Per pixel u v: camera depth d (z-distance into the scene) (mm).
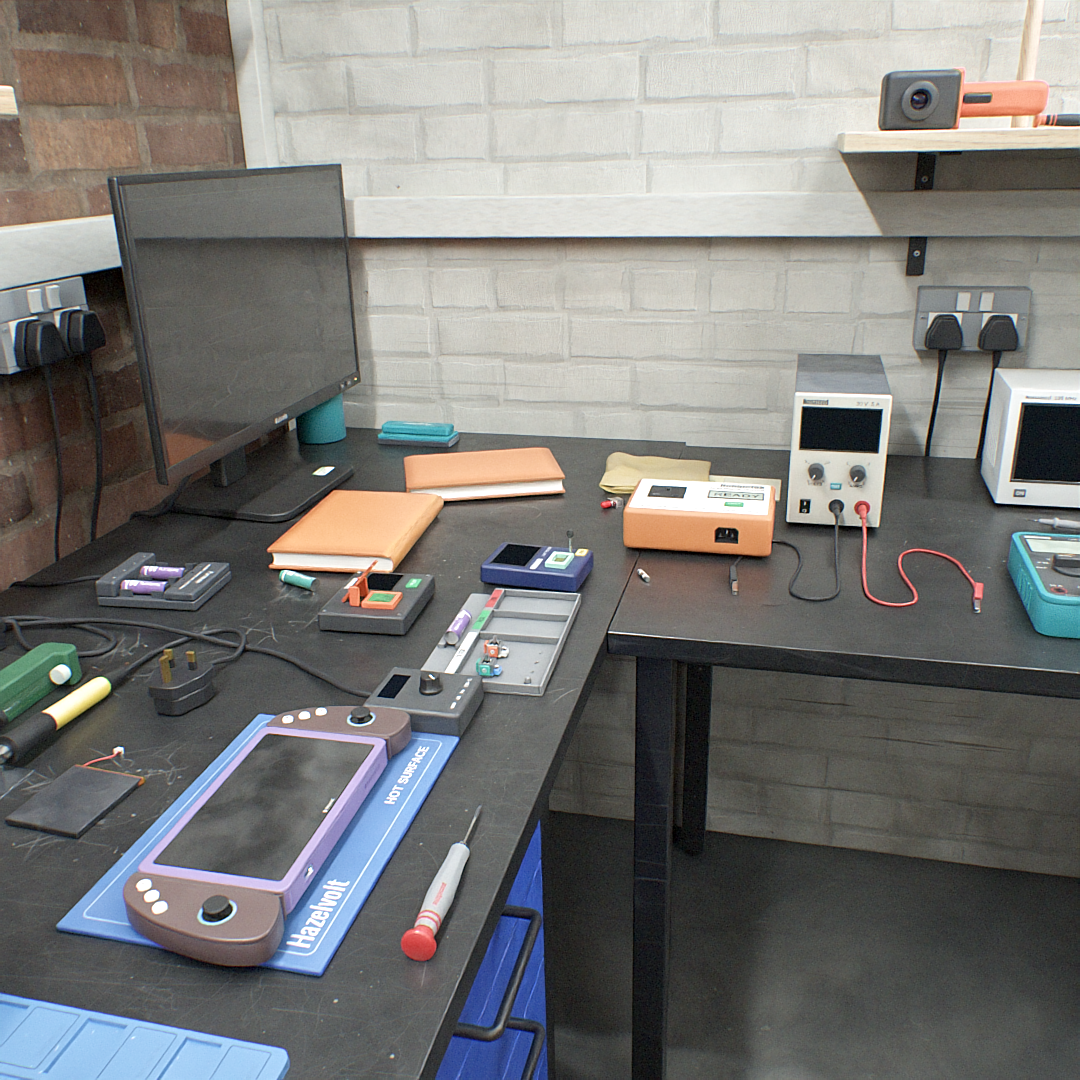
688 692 1717
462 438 1692
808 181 1464
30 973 607
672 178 1506
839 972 1572
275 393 1381
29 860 705
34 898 668
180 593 1072
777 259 1514
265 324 1343
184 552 1239
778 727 1790
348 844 705
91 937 634
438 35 1512
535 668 939
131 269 1071
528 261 1602
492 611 1041
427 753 808
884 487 1408
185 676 884
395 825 724
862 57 1393
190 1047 552
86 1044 556
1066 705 1652
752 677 1767
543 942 1061
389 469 1539
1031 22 1256
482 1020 844
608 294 1590
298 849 664
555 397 1671
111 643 1000
